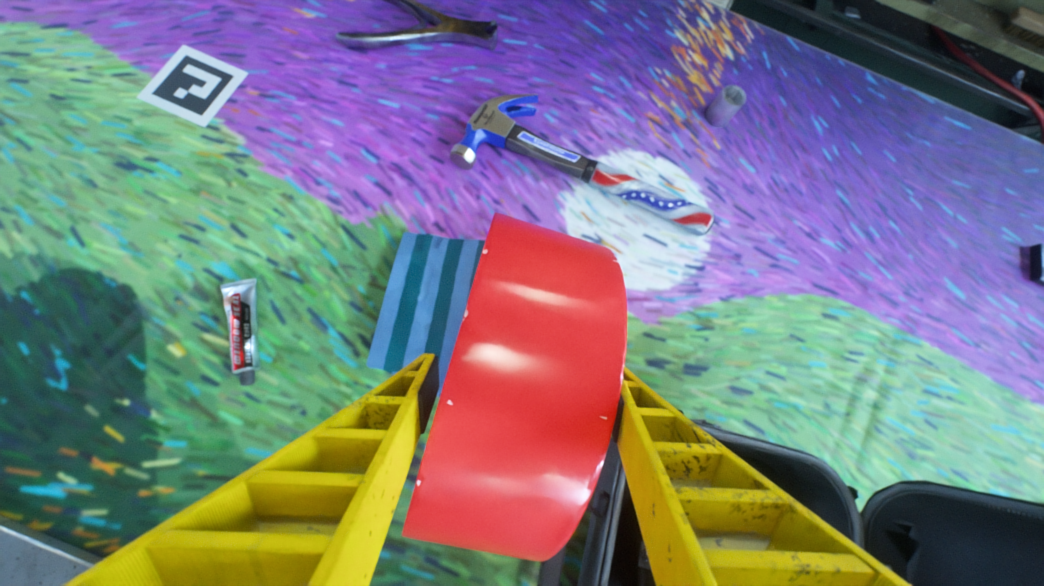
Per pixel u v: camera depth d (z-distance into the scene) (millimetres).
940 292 512
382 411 97
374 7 528
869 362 475
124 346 390
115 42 473
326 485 72
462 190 474
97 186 427
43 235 408
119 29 478
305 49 500
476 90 512
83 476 359
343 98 488
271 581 62
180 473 368
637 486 89
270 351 404
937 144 577
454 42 528
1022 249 545
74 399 374
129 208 425
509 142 472
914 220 537
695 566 61
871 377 471
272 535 62
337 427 89
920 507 327
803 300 487
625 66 550
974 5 779
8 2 471
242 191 443
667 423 99
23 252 402
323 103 483
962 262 528
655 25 575
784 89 572
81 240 411
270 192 447
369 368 410
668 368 446
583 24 561
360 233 446
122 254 412
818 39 949
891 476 442
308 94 484
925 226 537
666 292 469
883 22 901
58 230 411
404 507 381
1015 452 467
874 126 573
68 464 360
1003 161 583
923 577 326
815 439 444
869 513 335
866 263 511
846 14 893
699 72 562
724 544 79
